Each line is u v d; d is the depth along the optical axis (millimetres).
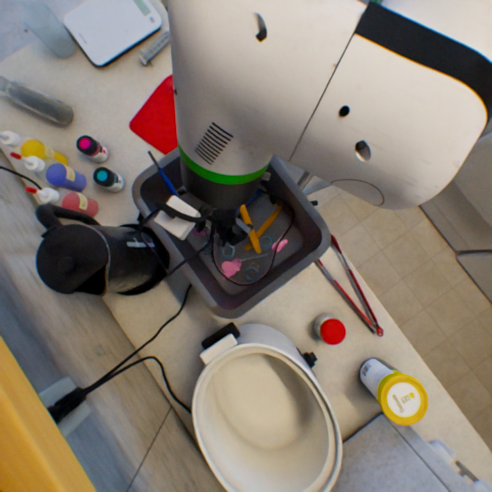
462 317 1481
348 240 1512
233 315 416
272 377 535
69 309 510
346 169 164
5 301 404
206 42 139
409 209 1529
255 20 132
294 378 535
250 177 240
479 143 989
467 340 1471
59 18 700
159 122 624
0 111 627
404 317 1479
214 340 471
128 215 609
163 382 580
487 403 1445
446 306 1485
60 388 389
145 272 510
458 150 142
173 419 574
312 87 137
